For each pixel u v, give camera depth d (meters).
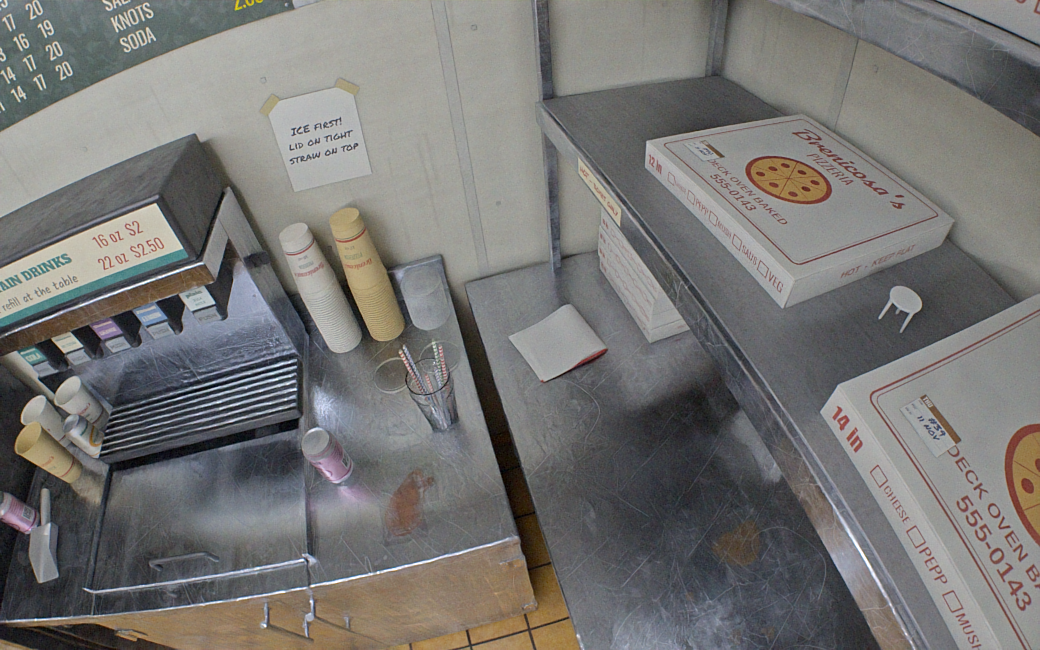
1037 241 0.422
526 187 1.118
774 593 0.668
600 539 0.778
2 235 0.634
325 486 0.892
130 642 1.037
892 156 0.627
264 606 0.803
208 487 0.890
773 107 0.869
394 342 1.135
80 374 0.907
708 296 0.512
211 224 0.767
